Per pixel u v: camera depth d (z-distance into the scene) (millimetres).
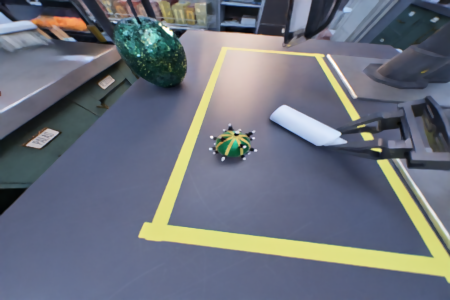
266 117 291
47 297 132
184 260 152
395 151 150
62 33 1270
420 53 313
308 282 145
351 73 400
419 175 214
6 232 161
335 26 3054
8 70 284
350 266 154
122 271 145
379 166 230
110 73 391
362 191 204
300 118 228
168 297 135
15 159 252
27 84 258
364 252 161
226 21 1886
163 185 199
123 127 261
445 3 970
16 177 259
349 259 157
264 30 999
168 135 253
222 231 169
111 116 276
